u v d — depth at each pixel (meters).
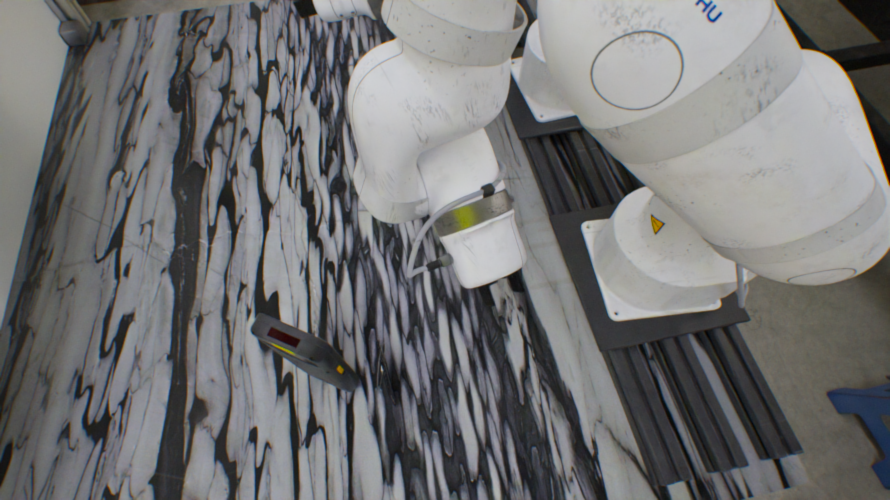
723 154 0.194
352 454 0.486
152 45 0.786
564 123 0.652
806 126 0.186
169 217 0.625
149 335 0.548
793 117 0.182
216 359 0.534
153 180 0.653
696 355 0.503
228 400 0.512
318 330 0.549
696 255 0.441
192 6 2.209
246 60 0.768
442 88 0.311
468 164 0.407
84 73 0.755
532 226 0.615
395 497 0.467
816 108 0.184
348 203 0.634
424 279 0.580
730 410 0.505
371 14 0.487
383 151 0.340
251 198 0.638
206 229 0.615
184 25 0.810
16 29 0.668
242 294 0.571
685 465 0.452
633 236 0.477
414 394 0.514
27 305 0.566
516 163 0.665
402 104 0.313
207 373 0.526
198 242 0.606
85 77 0.751
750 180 0.205
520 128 0.648
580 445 0.489
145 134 0.693
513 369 0.527
